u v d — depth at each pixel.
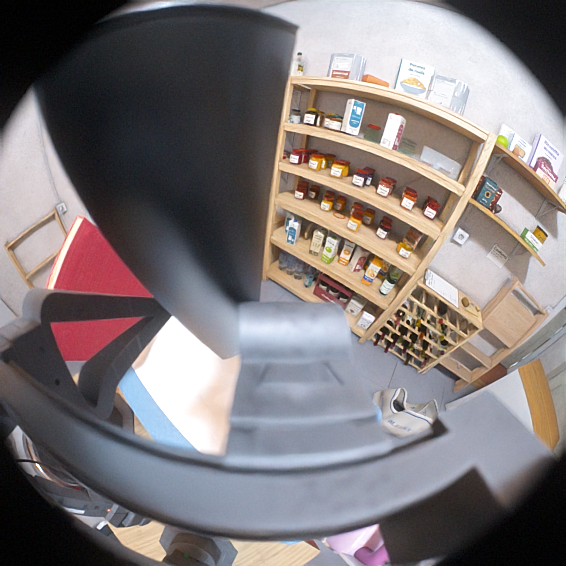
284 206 1.268
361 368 1.385
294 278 1.791
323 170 1.081
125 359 0.063
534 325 0.629
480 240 0.823
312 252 1.415
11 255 0.466
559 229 0.357
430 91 0.464
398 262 0.990
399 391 0.999
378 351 1.504
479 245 0.841
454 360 1.213
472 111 0.457
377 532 0.134
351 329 1.529
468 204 0.780
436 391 1.256
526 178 0.416
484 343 1.063
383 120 0.819
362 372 1.362
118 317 0.061
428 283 1.027
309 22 0.516
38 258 0.759
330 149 1.134
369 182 0.969
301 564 0.154
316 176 1.005
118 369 0.058
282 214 1.726
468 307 0.948
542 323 0.607
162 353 0.390
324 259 1.378
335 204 1.253
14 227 0.455
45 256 0.821
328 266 1.364
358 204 1.188
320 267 1.380
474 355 1.011
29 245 0.641
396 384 1.303
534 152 0.287
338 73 0.663
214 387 0.365
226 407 0.341
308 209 1.215
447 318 1.020
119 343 0.065
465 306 0.926
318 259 1.402
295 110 1.001
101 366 0.052
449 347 1.182
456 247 0.960
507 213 0.619
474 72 0.283
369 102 0.789
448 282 1.107
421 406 0.939
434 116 0.567
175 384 0.350
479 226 0.790
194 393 0.347
